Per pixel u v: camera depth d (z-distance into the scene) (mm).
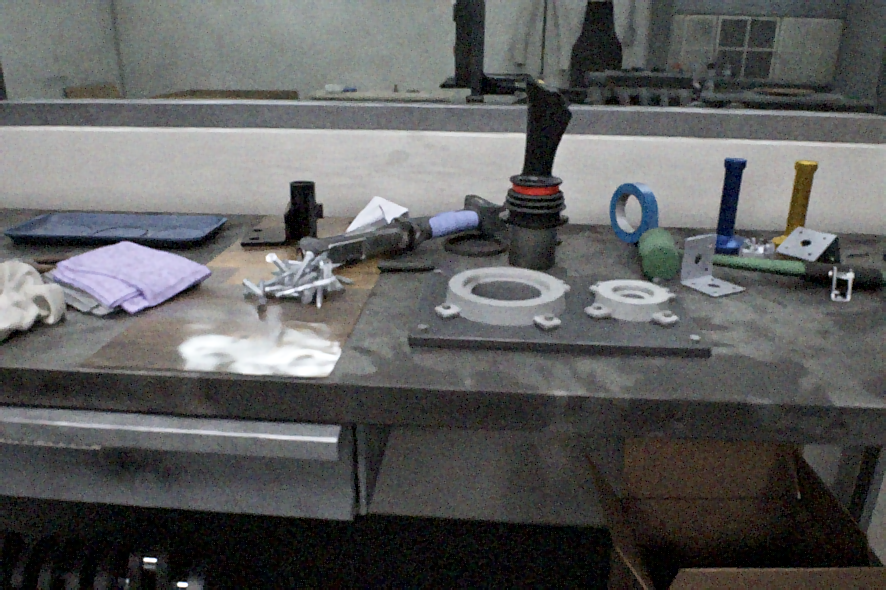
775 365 702
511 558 1325
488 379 668
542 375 677
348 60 5675
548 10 5325
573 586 1256
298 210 1091
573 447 1403
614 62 5464
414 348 733
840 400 633
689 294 897
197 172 1262
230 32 5667
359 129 1272
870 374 684
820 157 1165
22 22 4577
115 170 1272
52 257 984
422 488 1468
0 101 1324
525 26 5368
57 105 1298
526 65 5504
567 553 1338
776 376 679
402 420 668
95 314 812
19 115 1311
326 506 727
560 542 1368
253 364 690
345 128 1272
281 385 665
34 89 4743
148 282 837
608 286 828
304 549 1341
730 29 5297
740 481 1177
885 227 1197
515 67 5592
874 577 892
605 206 1225
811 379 673
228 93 5676
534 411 653
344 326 783
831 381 669
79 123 1307
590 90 3387
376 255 1038
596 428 655
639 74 3188
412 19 5524
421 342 737
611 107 1261
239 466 718
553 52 5432
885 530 1417
